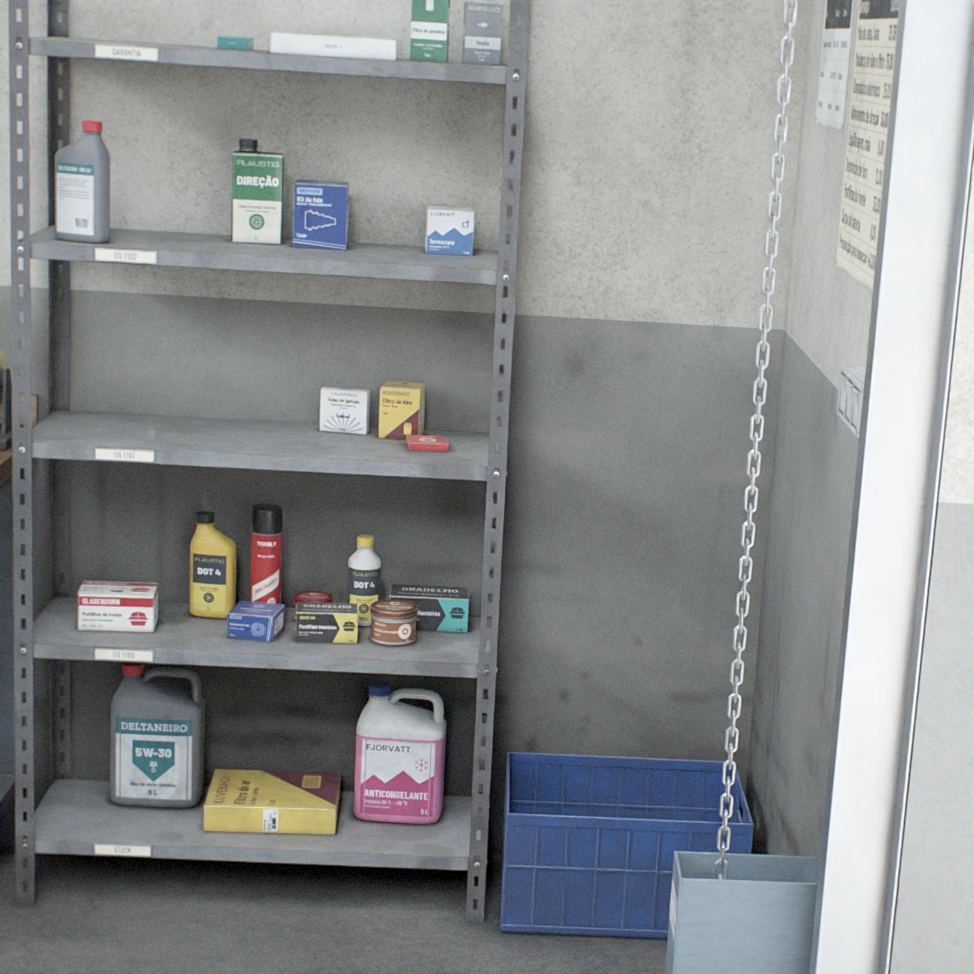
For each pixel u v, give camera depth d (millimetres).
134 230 4084
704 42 4072
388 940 4025
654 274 4180
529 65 4068
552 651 4367
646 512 4302
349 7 4026
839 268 3554
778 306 4208
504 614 4343
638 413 4250
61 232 3826
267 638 4060
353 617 4072
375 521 4281
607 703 4401
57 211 3822
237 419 4216
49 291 4098
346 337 4184
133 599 4053
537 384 4225
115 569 4282
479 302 4179
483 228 4143
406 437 4075
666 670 4389
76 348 4166
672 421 4257
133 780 4232
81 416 4134
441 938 4049
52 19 3999
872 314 2645
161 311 4155
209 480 4244
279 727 4382
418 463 3902
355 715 4383
